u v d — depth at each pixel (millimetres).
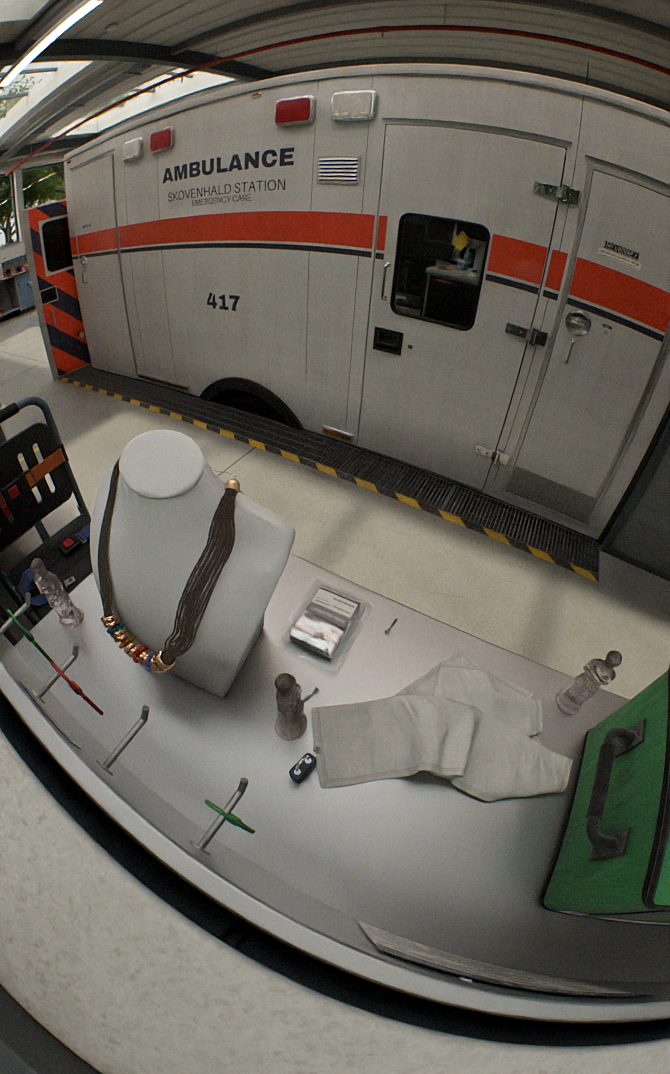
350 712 429
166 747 387
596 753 353
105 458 2219
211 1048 62
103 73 1996
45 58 1059
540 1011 88
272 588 351
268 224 1771
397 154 1289
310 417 2451
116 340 2905
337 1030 77
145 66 2013
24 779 143
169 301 2398
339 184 1491
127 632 396
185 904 177
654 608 1618
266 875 269
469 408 1920
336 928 167
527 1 841
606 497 1795
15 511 959
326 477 2176
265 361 2351
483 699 442
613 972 180
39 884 105
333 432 2413
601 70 1510
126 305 2607
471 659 495
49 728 197
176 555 337
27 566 985
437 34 1768
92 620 494
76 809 209
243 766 383
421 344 1838
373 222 1555
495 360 1708
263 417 2619
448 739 392
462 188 1283
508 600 1641
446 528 1944
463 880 298
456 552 1831
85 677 432
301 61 2631
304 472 2197
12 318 5630
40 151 3726
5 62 808
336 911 257
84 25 942
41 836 124
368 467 2267
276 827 338
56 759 184
